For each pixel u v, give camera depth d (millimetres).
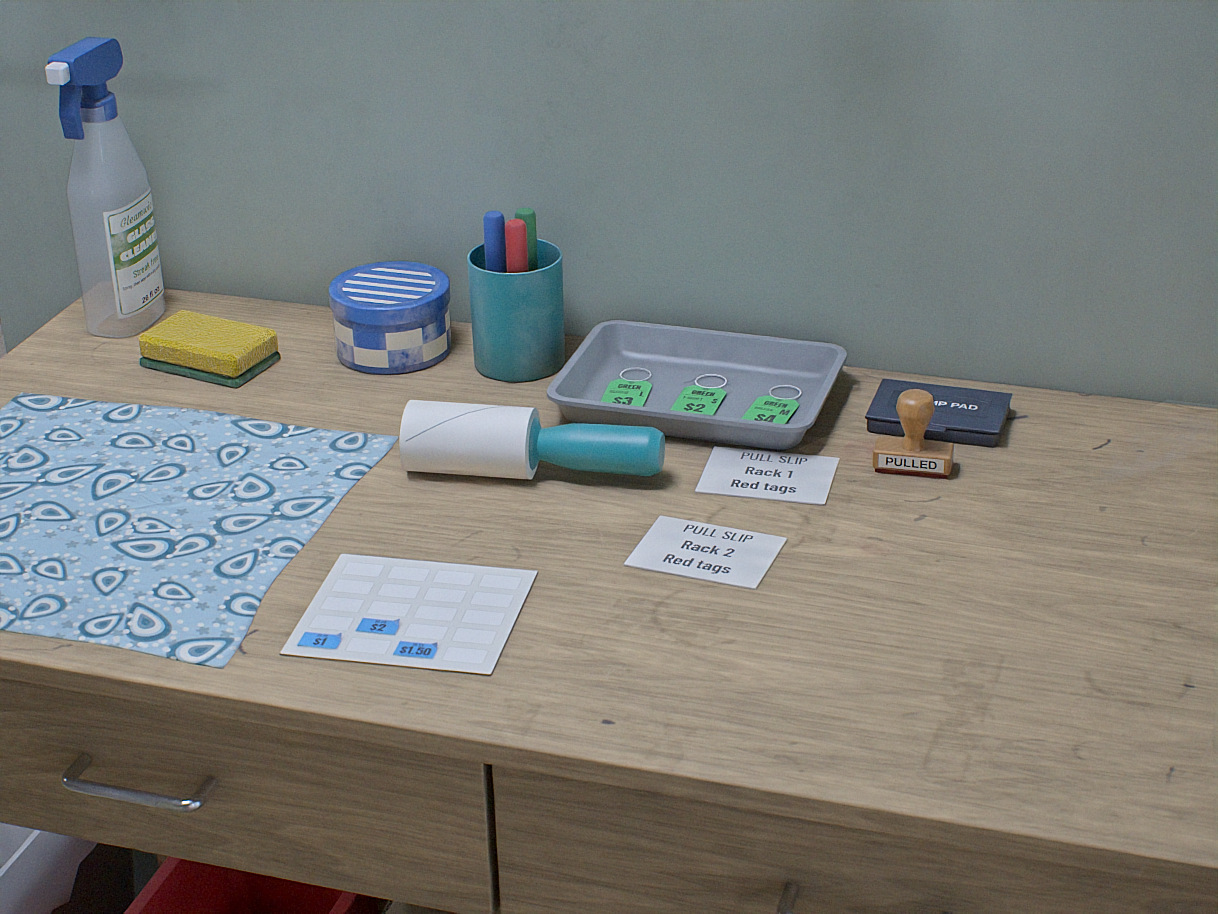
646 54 1776
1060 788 1318
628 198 1840
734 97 1769
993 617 1489
